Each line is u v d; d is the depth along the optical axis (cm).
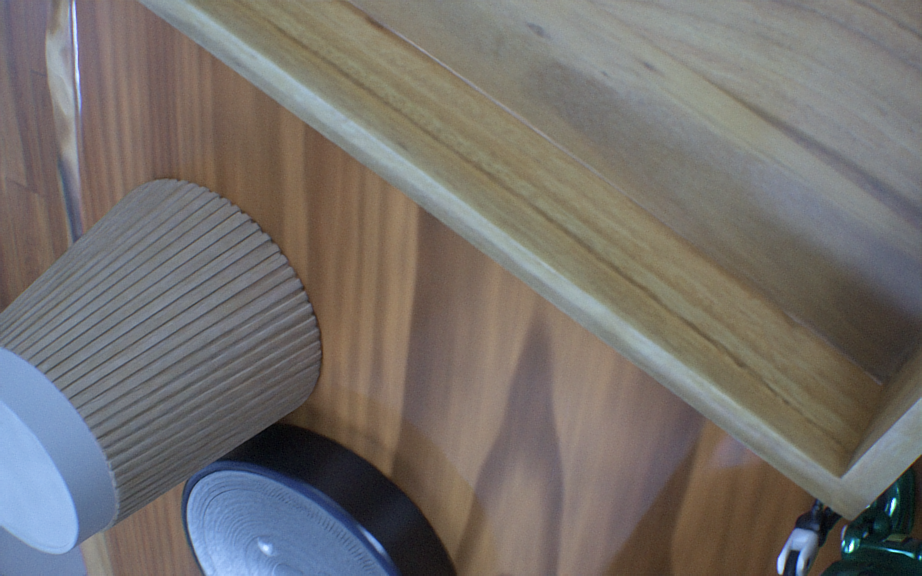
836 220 30.1
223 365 41.5
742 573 39.5
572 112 32.7
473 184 31.3
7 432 38.1
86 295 40.1
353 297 42.7
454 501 45.4
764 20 28.4
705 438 37.4
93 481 38.2
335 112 31.5
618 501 40.9
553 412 40.4
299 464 46.1
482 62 33.4
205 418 41.2
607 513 41.4
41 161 183.2
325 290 43.3
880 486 28.2
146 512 58.7
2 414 37.7
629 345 30.2
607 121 32.3
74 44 44.0
